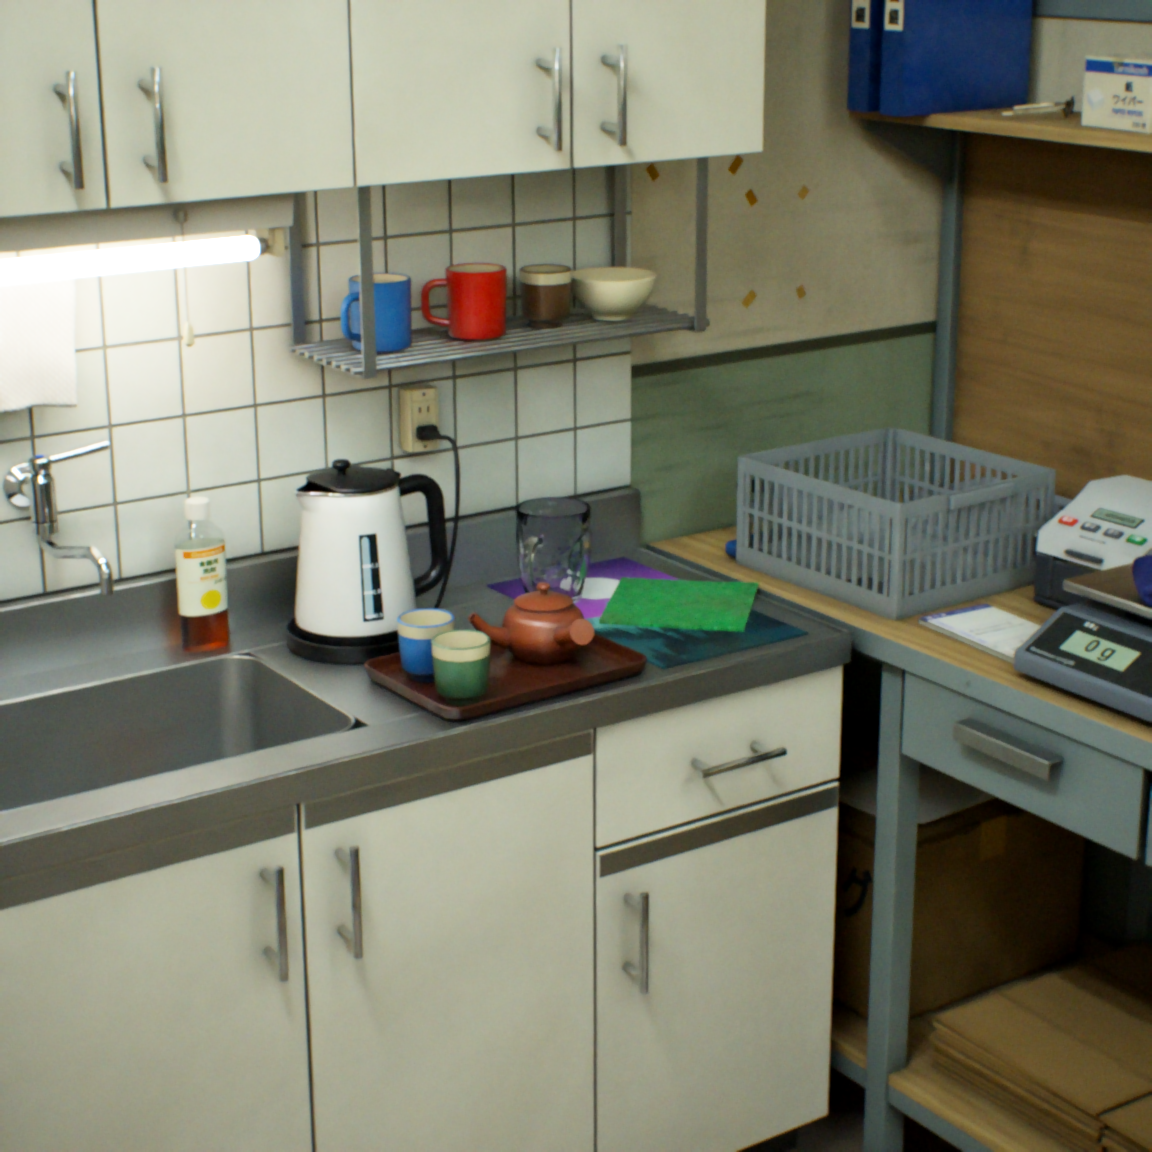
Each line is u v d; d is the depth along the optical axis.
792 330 3.295
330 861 2.454
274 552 2.869
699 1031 2.855
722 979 2.856
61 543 2.693
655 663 2.708
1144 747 2.460
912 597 2.878
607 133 2.657
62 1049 2.316
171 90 2.325
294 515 2.872
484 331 2.797
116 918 2.315
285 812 2.402
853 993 3.153
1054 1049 2.913
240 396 2.784
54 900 2.267
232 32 2.349
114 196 2.318
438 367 2.943
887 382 3.433
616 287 2.887
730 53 2.734
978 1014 3.005
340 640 2.717
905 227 3.375
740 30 2.734
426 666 2.623
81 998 2.314
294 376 2.822
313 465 2.870
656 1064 2.825
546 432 3.075
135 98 2.305
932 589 2.901
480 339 2.800
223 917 2.391
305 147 2.431
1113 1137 2.754
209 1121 2.446
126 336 2.676
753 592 2.968
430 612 2.670
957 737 2.689
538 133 2.598
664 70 2.683
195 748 2.747
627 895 2.718
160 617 2.770
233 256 2.500
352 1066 2.543
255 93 2.381
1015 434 3.367
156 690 2.701
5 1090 2.289
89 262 2.402
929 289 3.436
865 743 3.417
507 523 3.043
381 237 2.848
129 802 2.303
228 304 2.743
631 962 2.756
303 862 2.435
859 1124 3.169
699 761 2.721
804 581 3.003
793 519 2.998
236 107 2.372
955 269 3.399
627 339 3.113
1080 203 3.176
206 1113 2.441
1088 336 3.208
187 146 2.351
